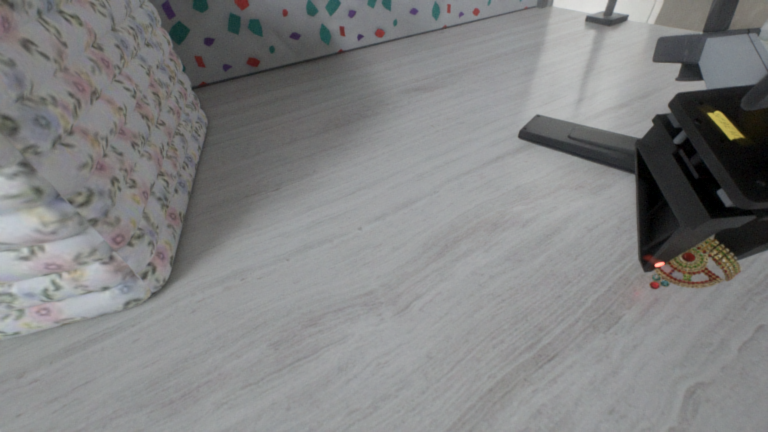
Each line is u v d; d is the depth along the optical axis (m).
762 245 0.224
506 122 0.435
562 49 0.627
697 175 0.184
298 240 0.299
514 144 0.397
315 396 0.203
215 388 0.209
